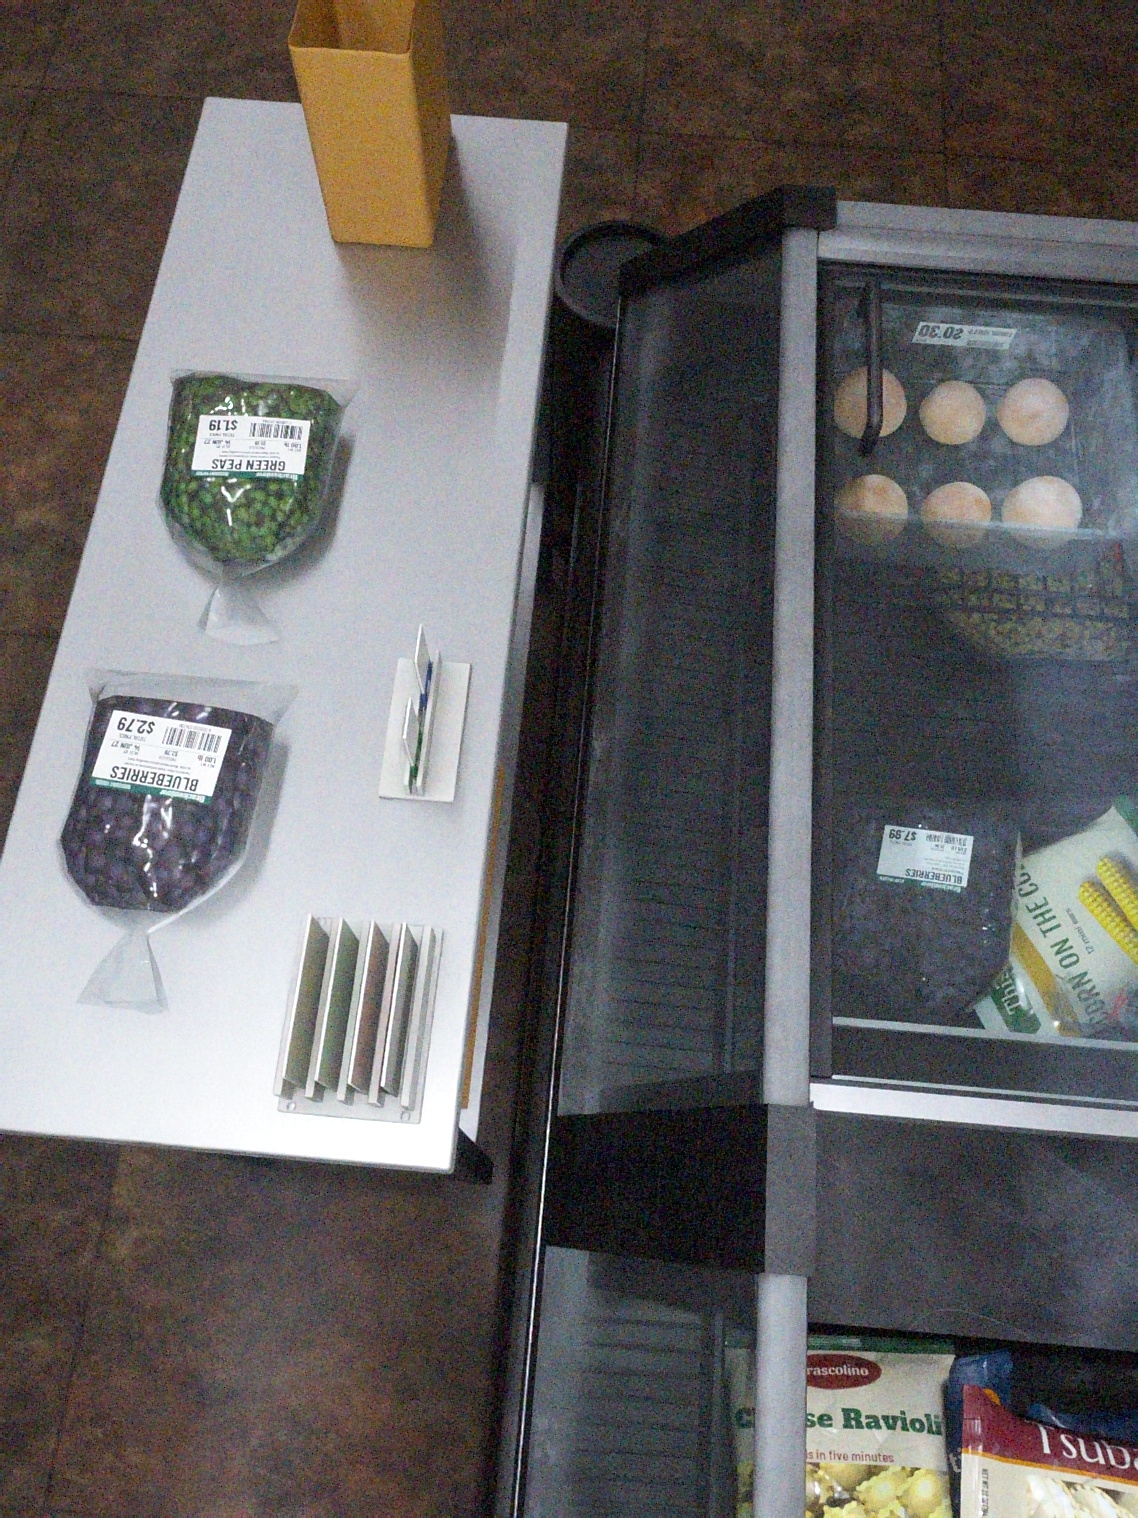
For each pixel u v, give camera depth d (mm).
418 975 822
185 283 1104
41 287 2212
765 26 2487
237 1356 1566
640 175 2331
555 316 1507
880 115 2398
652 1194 926
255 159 1161
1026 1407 1114
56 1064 846
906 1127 877
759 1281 803
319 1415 1543
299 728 942
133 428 1045
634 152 2353
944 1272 842
